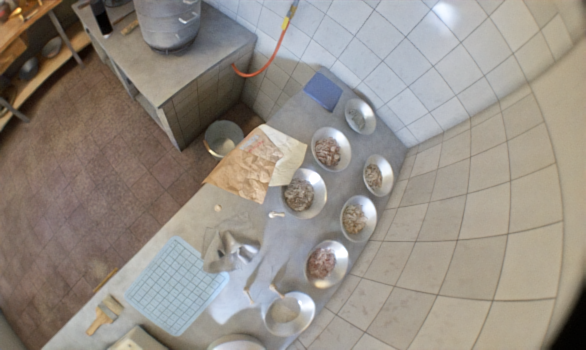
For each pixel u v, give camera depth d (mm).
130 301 443
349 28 692
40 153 1193
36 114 1285
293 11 738
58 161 1222
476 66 386
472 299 156
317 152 719
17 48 764
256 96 1516
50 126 1292
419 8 437
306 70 1019
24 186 1053
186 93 939
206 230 569
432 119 657
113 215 1206
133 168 1355
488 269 166
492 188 275
